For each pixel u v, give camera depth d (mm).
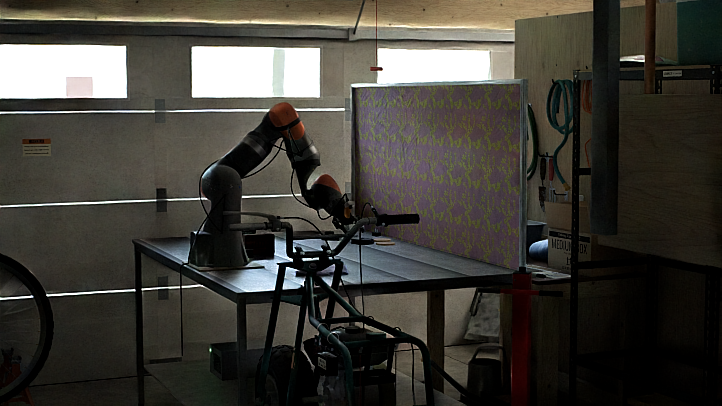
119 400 6547
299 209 7428
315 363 3642
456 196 5668
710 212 1569
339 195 5358
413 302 7805
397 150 6264
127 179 6975
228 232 5247
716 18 4446
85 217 6893
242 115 7228
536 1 8056
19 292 6775
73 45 6779
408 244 6091
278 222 3550
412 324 7814
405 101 6150
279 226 3549
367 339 3483
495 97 5287
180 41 7035
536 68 6323
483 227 5434
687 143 1607
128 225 6999
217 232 5240
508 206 5218
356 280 4901
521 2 8010
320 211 7486
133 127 6964
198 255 5234
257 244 5687
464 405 5555
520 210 5091
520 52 6466
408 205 6165
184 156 7102
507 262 5245
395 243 6135
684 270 5264
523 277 4516
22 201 6740
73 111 6816
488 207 5384
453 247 5716
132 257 7025
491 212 5360
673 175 1637
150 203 7042
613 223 1759
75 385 6888
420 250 5852
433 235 5910
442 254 5701
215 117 7160
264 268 5252
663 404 4819
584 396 5888
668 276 5369
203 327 7238
